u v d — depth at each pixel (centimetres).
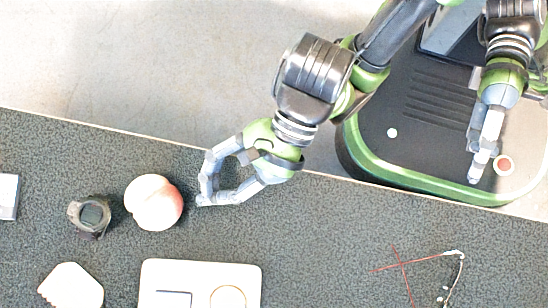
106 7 206.7
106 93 201.8
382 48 121.5
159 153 118.4
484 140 105.7
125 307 113.3
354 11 212.2
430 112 180.5
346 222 118.5
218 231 116.7
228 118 203.0
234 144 103.9
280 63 100.2
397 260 117.9
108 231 115.3
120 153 117.9
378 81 126.2
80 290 112.3
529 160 180.1
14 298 112.3
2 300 112.1
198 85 204.2
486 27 110.6
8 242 113.8
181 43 206.3
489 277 118.6
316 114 99.0
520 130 181.5
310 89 98.1
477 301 117.6
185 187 117.6
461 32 168.1
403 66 182.4
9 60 201.5
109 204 114.2
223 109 203.4
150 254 115.1
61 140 117.6
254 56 207.2
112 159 117.6
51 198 115.7
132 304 113.4
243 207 117.7
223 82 205.0
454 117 180.7
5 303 112.0
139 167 117.7
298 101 99.3
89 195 108.8
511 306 117.9
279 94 99.9
